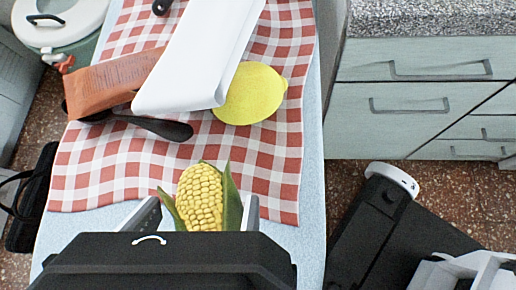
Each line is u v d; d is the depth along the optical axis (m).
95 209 0.343
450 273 0.693
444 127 0.754
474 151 0.941
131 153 0.366
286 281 0.120
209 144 0.361
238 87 0.305
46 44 0.773
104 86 0.360
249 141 0.358
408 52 0.461
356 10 0.368
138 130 0.377
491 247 1.034
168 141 0.368
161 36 0.435
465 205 1.096
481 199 1.099
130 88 0.361
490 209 1.083
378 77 0.535
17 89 1.321
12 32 1.313
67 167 0.365
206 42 0.296
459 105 0.631
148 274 0.113
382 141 0.878
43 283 0.115
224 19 0.294
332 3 0.551
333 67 0.544
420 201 1.116
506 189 1.105
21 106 1.402
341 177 1.179
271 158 0.347
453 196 1.113
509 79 0.523
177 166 0.353
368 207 0.944
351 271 0.878
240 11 0.299
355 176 1.176
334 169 1.194
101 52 0.433
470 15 0.354
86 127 0.385
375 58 0.480
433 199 1.115
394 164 1.180
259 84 0.307
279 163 0.344
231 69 0.290
